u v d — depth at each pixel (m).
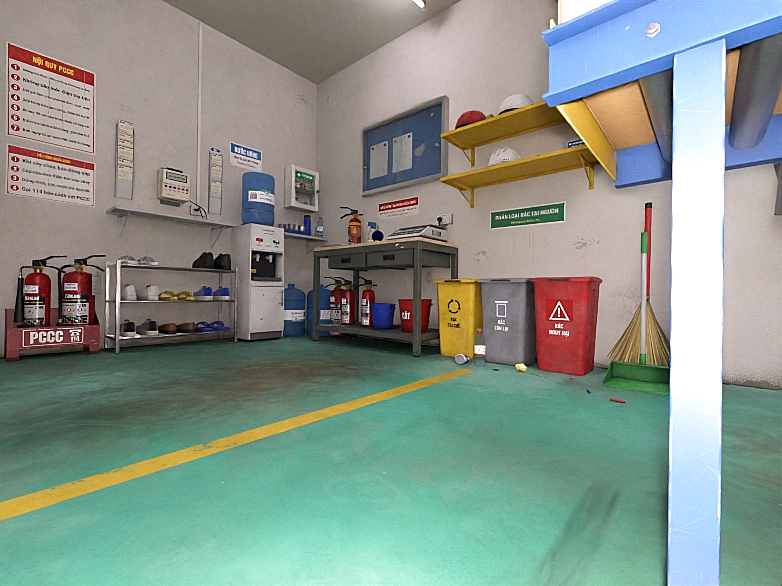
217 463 0.866
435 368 2.009
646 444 1.012
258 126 3.384
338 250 2.865
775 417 1.257
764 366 1.676
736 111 0.553
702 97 0.358
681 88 0.368
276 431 1.070
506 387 1.616
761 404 1.409
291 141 3.653
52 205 2.324
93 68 2.473
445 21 2.830
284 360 2.184
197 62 2.975
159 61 2.769
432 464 0.876
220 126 3.120
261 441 0.997
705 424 0.354
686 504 0.362
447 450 0.955
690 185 0.363
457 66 2.755
